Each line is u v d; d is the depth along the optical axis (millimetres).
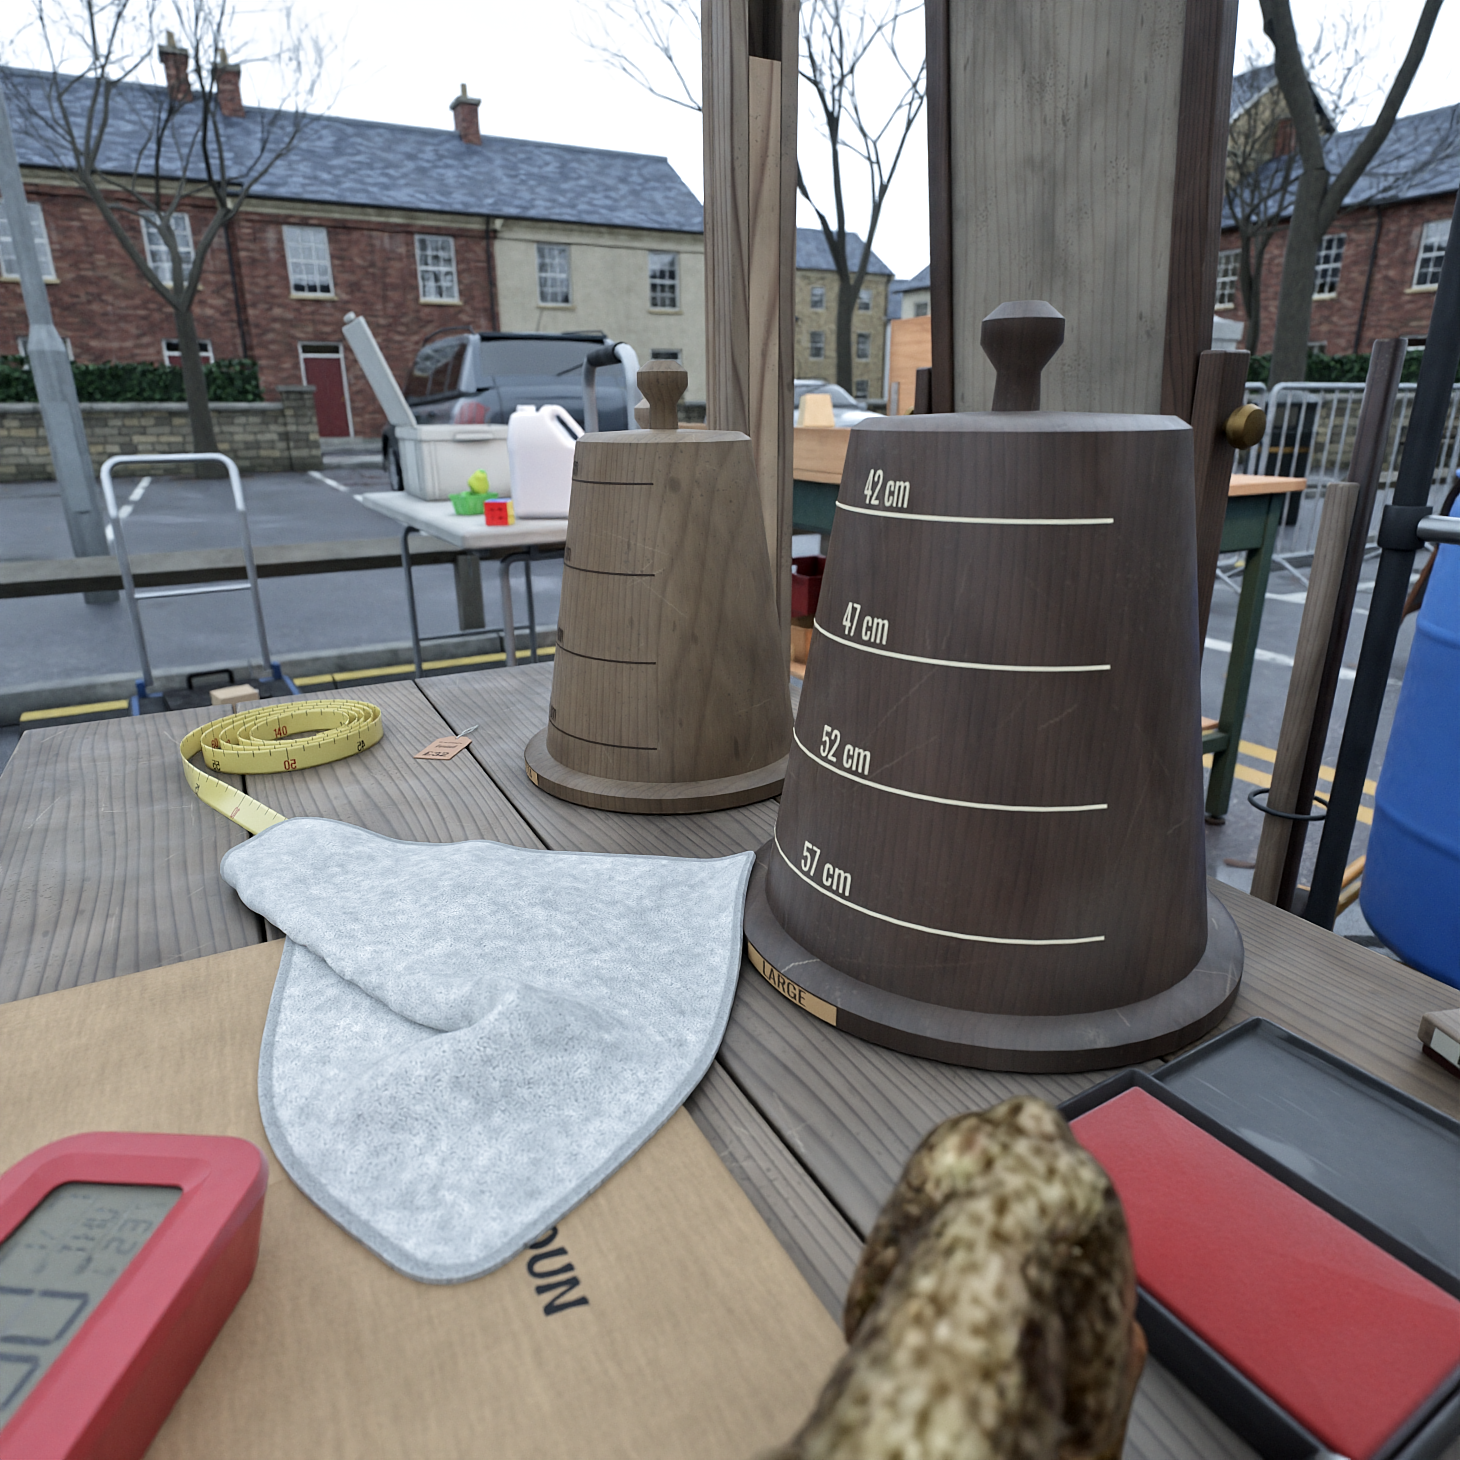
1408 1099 307
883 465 337
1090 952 337
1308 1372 215
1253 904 443
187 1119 306
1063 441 307
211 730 651
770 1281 248
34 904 452
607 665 548
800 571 3485
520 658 3841
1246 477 2162
